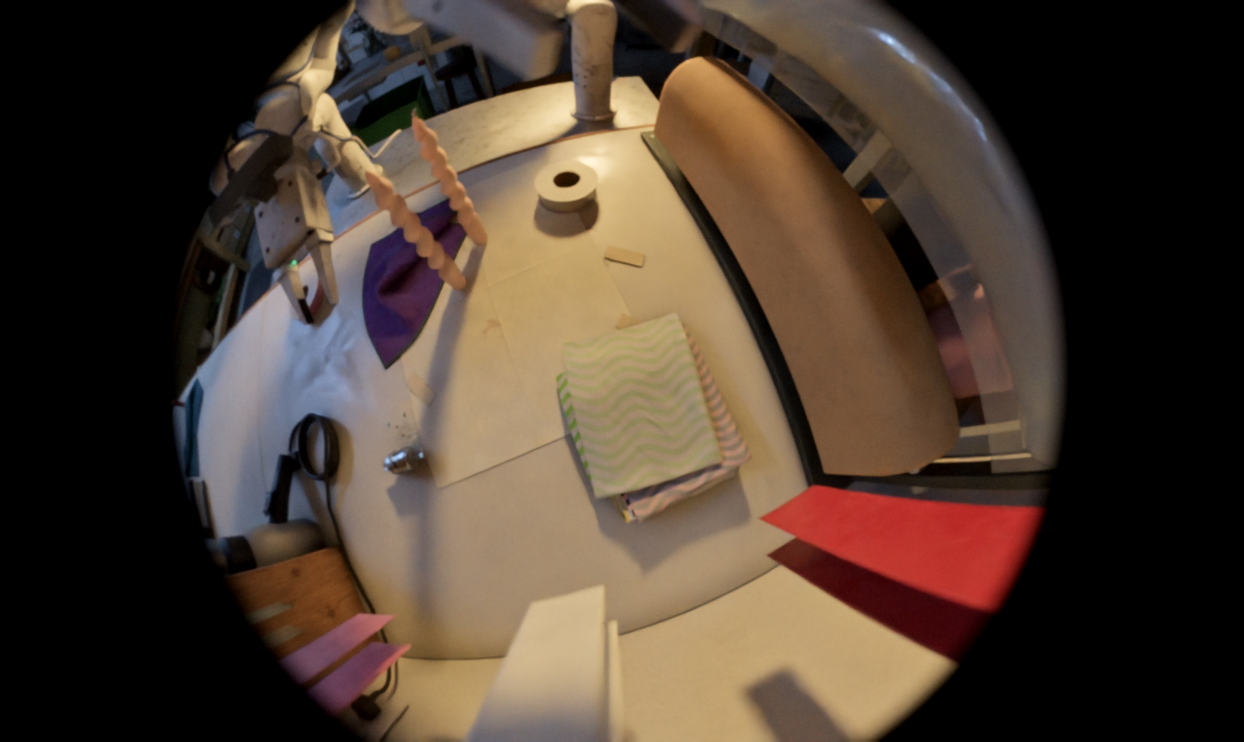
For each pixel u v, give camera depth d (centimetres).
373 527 26.8
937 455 15.6
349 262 35.4
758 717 9.7
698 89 26.9
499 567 27.2
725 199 31.1
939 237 22.2
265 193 12.6
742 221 30.0
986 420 22.9
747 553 28.6
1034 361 5.6
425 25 49.2
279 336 31.7
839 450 25.2
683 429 29.4
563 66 189.3
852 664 10.0
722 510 29.8
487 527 28.3
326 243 20.2
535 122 57.8
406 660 21.6
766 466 31.1
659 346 31.7
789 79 119.0
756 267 30.8
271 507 19.1
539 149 41.4
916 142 9.3
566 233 37.0
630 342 32.4
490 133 56.7
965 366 23.0
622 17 165.1
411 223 21.7
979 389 21.8
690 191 38.5
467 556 27.2
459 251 35.9
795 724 7.7
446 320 33.5
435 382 31.7
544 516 29.0
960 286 35.6
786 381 32.4
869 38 6.8
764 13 12.2
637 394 30.0
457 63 97.3
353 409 30.2
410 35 49.6
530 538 28.3
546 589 26.9
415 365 32.0
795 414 31.5
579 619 8.9
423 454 28.3
